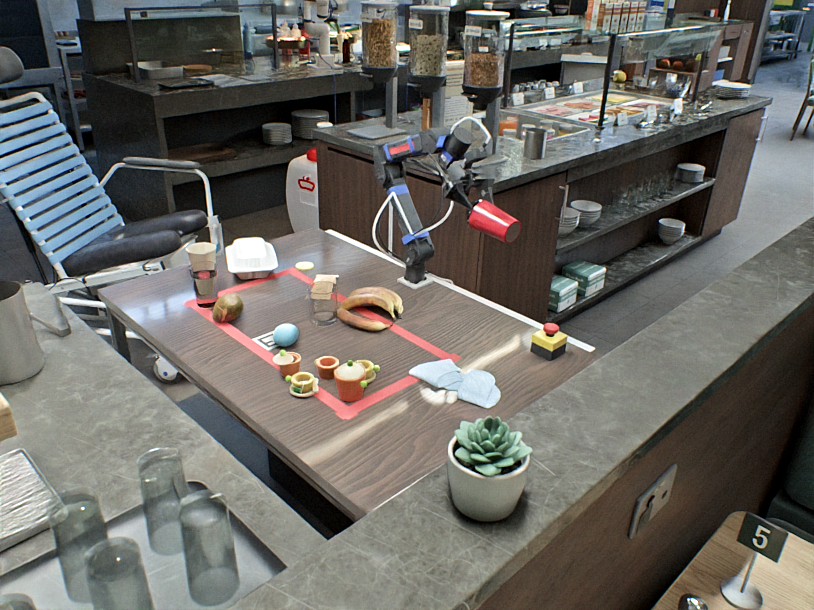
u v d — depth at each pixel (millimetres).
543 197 2837
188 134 4531
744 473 1464
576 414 865
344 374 1556
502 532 684
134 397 1296
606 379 939
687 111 3818
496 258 2746
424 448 1447
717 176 4139
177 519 1015
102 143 4577
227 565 942
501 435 674
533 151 2814
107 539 977
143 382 1341
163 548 966
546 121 3424
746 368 1155
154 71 4279
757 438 1432
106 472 1109
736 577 1141
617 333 3404
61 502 1025
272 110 4924
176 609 877
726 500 1427
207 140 4644
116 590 901
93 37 4304
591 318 3539
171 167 3094
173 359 1777
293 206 4384
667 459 1007
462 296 2097
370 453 1428
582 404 885
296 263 2287
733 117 4009
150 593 898
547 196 2856
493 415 1557
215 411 2367
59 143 3006
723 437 1211
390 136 3114
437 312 1999
